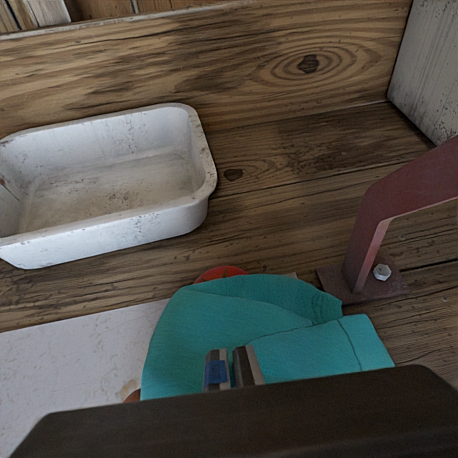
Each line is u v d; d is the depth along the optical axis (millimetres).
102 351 269
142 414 72
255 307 206
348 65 430
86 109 406
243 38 382
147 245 341
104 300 302
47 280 321
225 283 236
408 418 62
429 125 392
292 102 453
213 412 70
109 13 404
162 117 412
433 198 159
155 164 420
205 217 351
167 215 308
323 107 468
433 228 329
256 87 427
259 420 66
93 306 299
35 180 411
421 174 164
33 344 277
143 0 401
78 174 418
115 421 70
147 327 280
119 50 366
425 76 384
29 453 63
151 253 334
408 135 428
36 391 252
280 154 422
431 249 313
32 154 402
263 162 414
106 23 346
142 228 315
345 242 325
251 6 360
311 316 273
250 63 404
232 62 399
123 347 270
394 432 59
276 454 57
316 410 67
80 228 282
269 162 413
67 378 257
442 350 252
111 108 411
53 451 63
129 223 304
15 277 326
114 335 277
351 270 273
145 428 67
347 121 459
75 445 64
